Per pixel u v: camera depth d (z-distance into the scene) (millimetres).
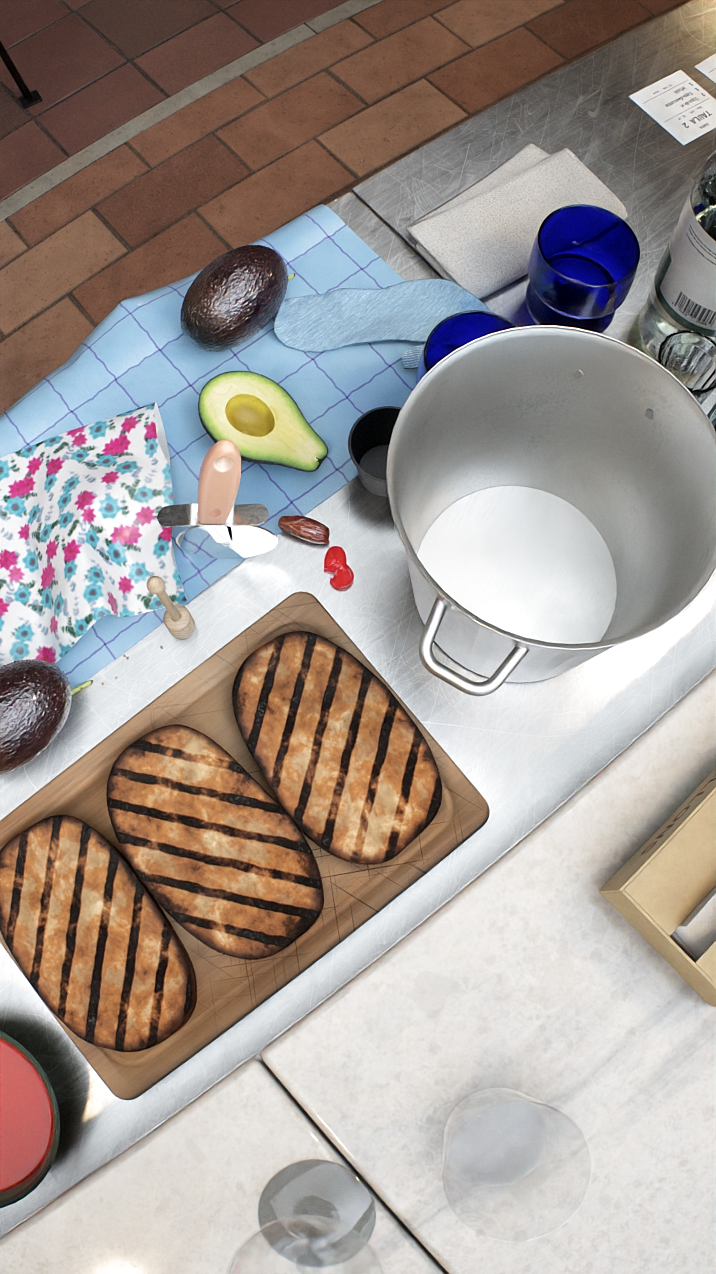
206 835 706
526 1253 547
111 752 739
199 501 673
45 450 818
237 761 738
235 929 690
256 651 743
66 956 684
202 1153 565
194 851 704
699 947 569
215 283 790
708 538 616
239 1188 559
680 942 571
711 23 969
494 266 853
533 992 591
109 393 839
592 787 625
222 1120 571
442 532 804
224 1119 571
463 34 2053
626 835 616
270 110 1989
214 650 782
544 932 601
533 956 597
